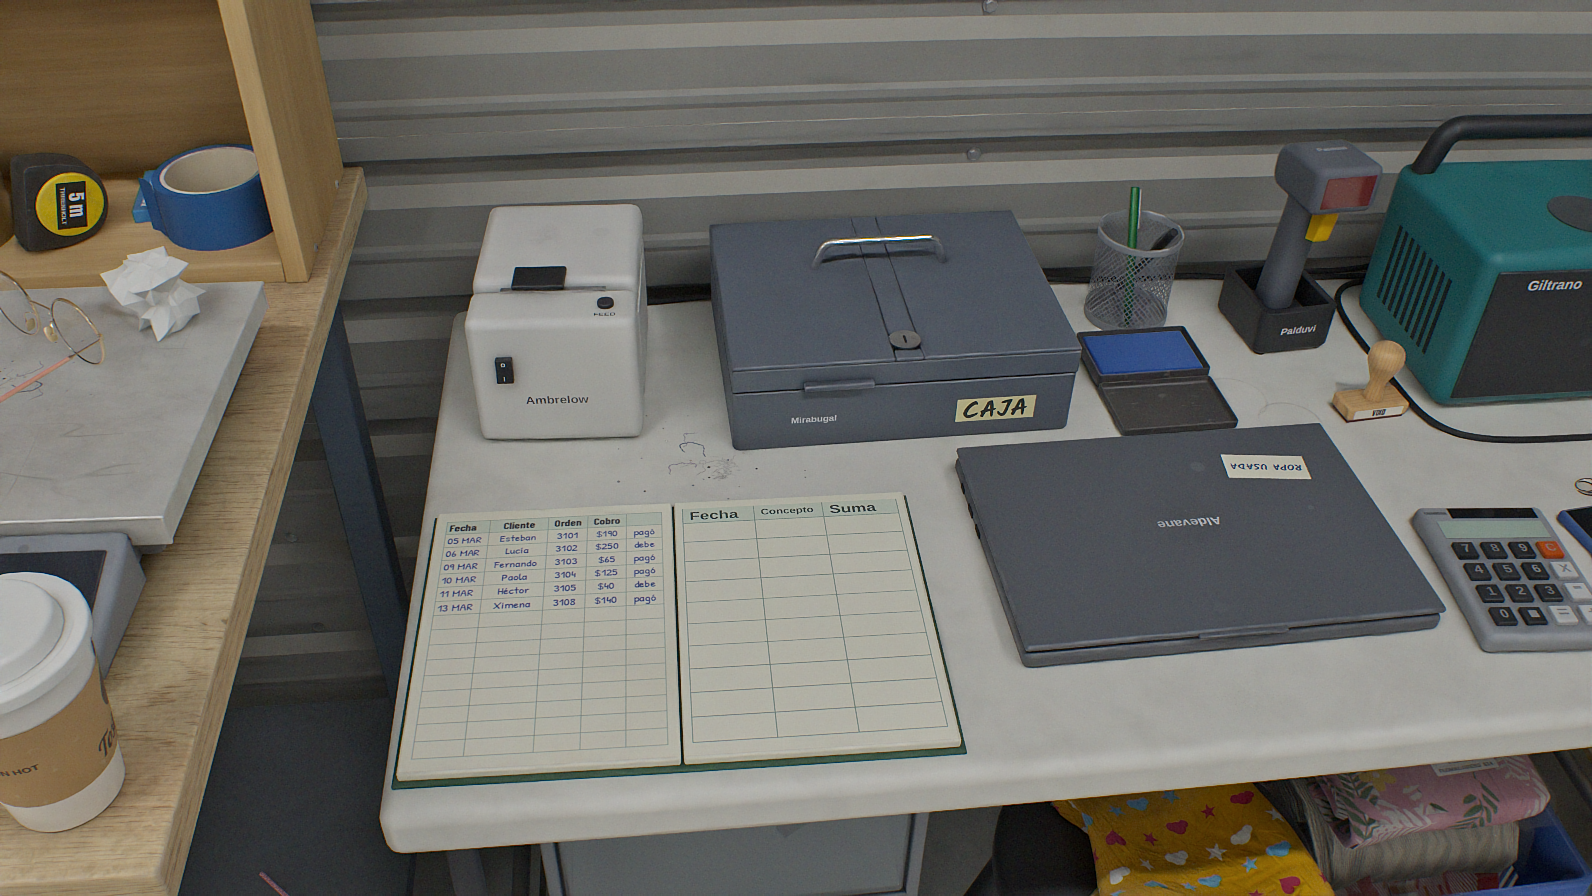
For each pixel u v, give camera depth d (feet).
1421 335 4.036
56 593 2.093
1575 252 3.704
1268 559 3.381
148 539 2.529
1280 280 4.193
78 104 3.712
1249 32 4.138
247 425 3.030
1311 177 3.823
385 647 4.999
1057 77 4.161
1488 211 3.859
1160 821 3.892
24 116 3.714
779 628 3.237
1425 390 4.052
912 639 3.216
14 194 3.414
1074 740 3.032
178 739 2.336
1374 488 3.736
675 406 3.974
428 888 5.420
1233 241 4.621
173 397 2.779
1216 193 4.490
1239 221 4.563
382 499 4.666
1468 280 3.779
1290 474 3.642
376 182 4.194
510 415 3.744
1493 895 4.494
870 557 3.434
